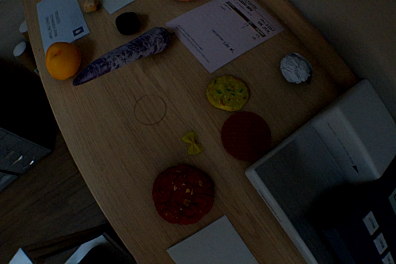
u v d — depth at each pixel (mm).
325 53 430
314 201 341
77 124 389
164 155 389
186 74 428
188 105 414
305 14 444
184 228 361
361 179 315
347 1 330
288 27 479
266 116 420
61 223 1118
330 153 364
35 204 1125
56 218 1122
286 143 363
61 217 1127
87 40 434
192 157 392
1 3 596
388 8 261
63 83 407
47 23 439
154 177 378
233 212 374
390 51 309
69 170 1200
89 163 374
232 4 482
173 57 436
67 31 435
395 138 296
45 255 480
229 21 467
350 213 266
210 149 397
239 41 455
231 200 379
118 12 457
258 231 368
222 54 444
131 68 424
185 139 395
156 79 422
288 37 472
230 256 352
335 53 415
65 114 392
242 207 377
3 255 995
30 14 448
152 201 368
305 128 372
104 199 362
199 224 365
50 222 1111
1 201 1094
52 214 1125
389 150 290
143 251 346
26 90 1147
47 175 1178
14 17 710
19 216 1090
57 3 457
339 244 282
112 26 447
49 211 1127
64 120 389
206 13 468
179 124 404
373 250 252
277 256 358
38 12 449
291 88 439
